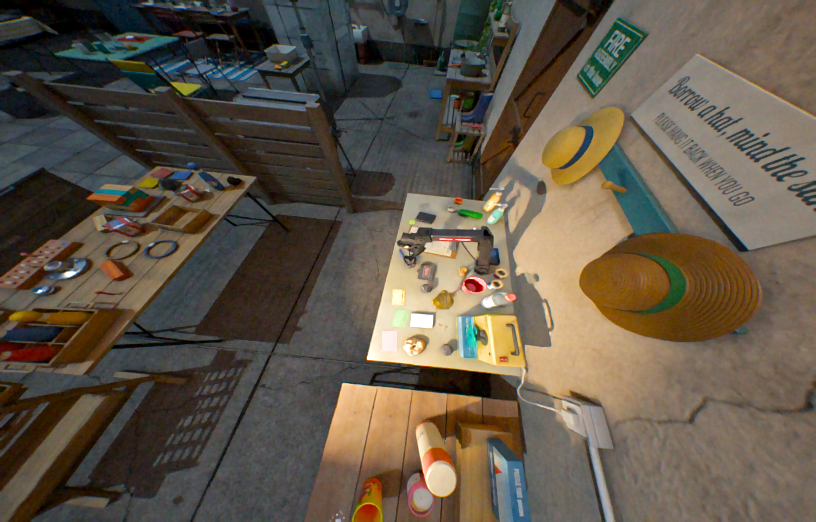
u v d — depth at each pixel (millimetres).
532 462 787
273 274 1814
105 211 1218
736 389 363
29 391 1302
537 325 907
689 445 404
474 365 893
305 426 1286
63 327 871
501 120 1989
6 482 931
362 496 618
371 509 634
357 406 795
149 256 1066
